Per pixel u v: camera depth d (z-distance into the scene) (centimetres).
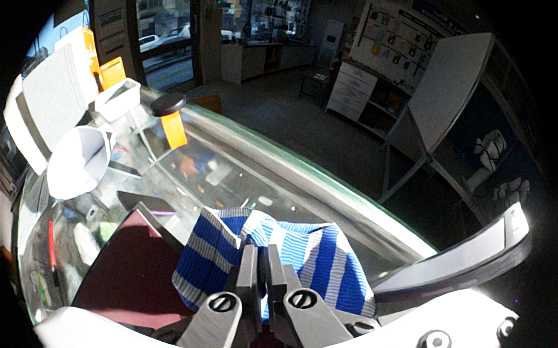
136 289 8.0
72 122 14.8
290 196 20.0
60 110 10.1
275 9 221.2
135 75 124.6
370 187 147.7
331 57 368.3
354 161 166.5
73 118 14.7
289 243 11.9
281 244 11.6
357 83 163.5
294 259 11.4
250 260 6.6
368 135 207.3
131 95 20.5
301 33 354.7
